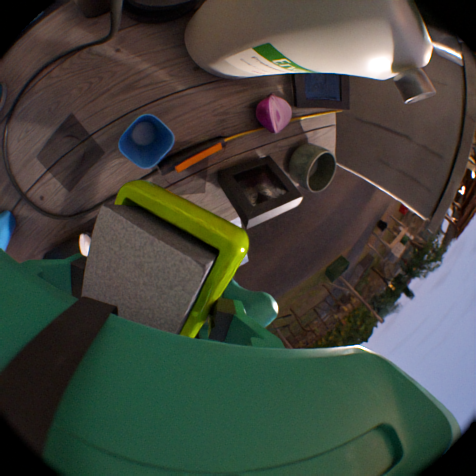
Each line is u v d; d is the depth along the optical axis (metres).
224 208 0.449
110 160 0.259
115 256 0.062
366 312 3.519
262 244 2.085
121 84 0.188
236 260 0.079
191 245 0.073
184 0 0.095
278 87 0.309
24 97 0.081
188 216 0.074
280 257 2.456
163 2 0.086
